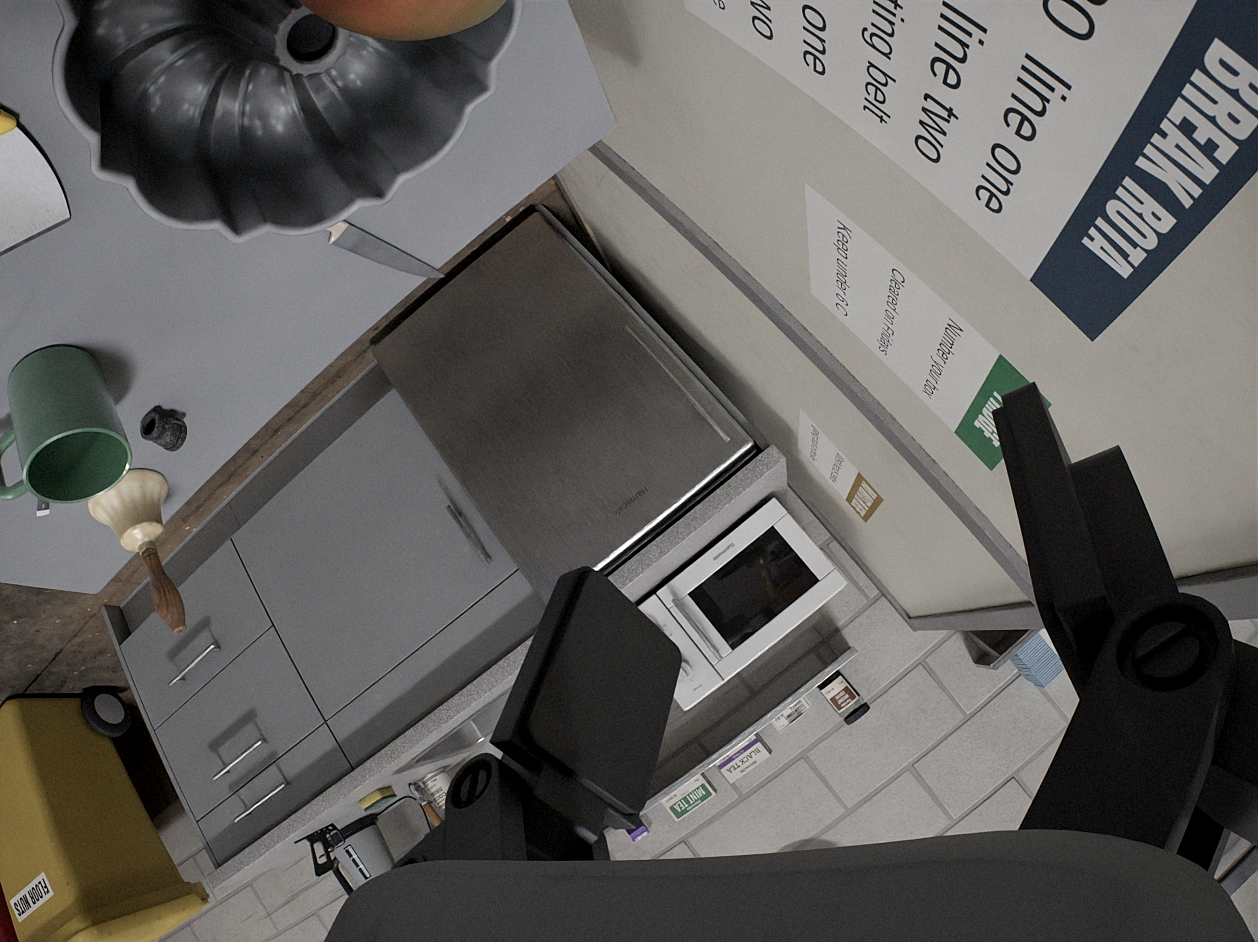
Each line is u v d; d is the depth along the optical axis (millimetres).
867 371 807
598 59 782
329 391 1836
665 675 136
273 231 403
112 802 1889
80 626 1854
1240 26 172
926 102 369
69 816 1710
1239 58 181
